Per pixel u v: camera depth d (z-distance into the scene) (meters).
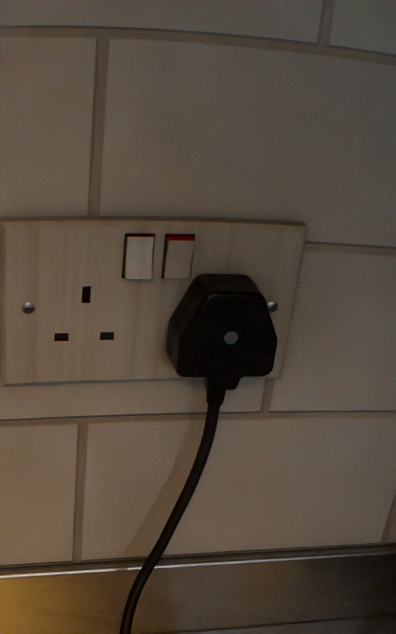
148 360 0.436
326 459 0.505
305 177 0.387
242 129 0.368
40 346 0.422
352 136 0.375
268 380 0.464
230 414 0.475
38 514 0.502
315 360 0.459
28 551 0.520
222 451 0.491
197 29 0.334
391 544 0.560
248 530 0.534
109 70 0.342
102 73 0.343
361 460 0.510
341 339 0.452
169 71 0.346
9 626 0.550
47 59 0.336
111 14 0.325
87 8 0.322
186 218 0.393
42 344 0.421
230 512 0.522
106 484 0.495
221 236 0.395
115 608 0.553
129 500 0.505
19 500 0.494
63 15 0.323
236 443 0.489
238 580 0.553
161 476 0.497
